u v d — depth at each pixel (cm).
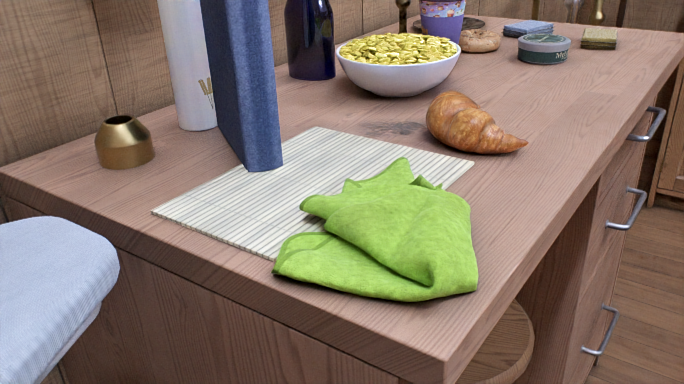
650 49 102.3
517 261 46.6
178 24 68.6
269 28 56.6
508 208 54.2
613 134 69.0
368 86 81.4
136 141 64.7
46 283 41.1
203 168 64.6
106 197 59.2
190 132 74.6
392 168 59.3
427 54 79.8
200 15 69.5
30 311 38.4
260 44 56.4
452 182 59.1
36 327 37.1
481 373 83.4
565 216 56.4
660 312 169.6
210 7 62.4
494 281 44.3
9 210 70.6
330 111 79.7
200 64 71.4
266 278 45.8
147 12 79.6
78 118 75.0
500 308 44.8
